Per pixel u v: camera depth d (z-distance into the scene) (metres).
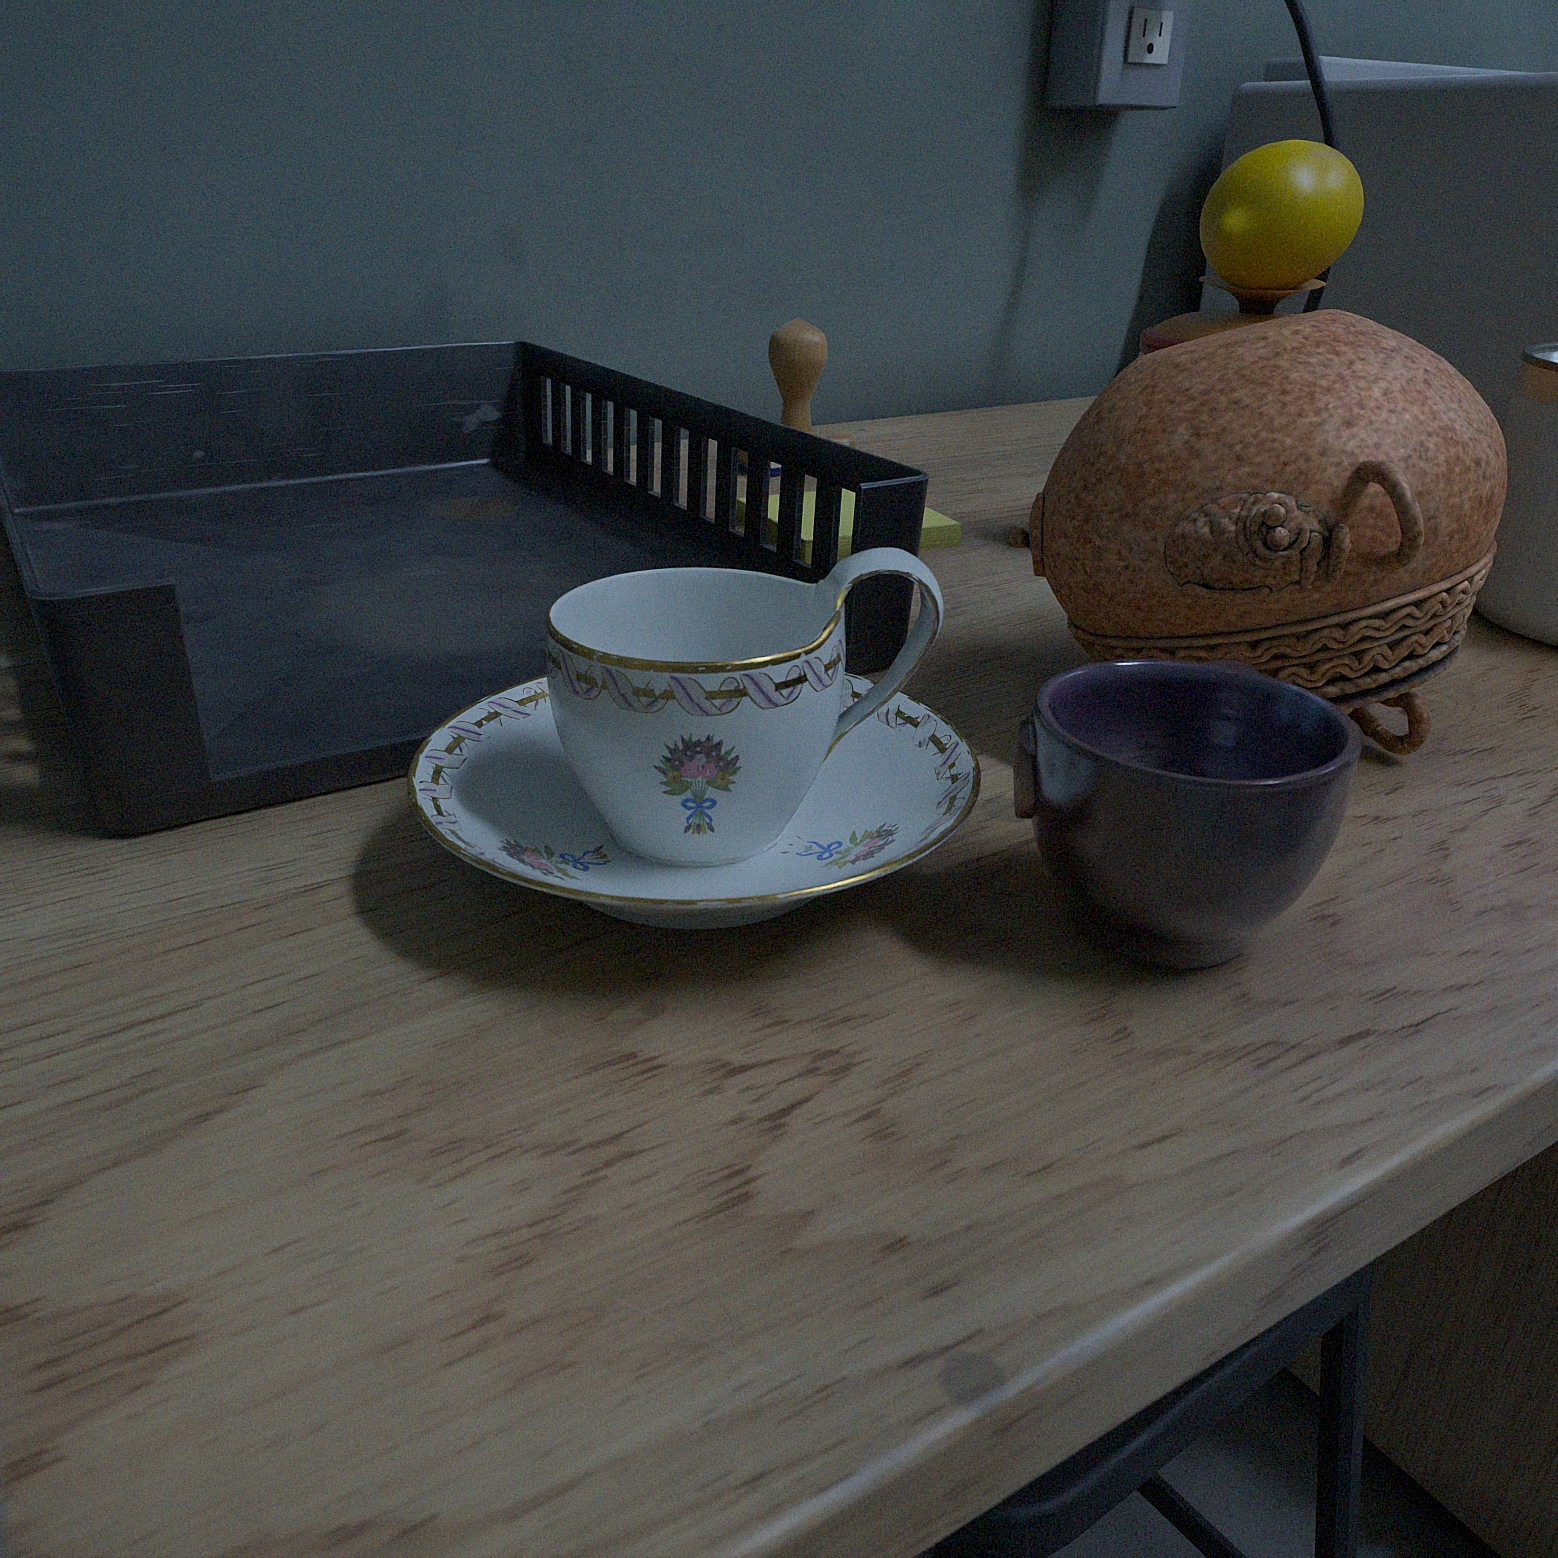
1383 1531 0.932
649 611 0.319
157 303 0.595
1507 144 0.704
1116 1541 0.922
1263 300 0.509
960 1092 0.238
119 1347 0.185
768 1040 0.251
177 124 0.572
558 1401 0.178
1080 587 0.362
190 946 0.276
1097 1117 0.232
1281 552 0.318
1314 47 0.687
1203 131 0.889
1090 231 0.870
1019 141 0.812
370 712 0.381
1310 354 0.330
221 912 0.289
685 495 0.639
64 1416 0.175
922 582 0.286
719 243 0.731
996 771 0.361
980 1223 0.209
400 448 0.647
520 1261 0.200
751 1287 0.196
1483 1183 0.248
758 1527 0.162
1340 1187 0.218
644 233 0.705
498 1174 0.217
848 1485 0.168
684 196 0.709
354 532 0.554
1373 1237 0.229
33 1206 0.209
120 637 0.295
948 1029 0.255
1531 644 0.464
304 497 0.607
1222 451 0.325
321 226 0.619
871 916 0.292
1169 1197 0.215
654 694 0.262
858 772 0.329
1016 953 0.279
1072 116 0.826
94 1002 0.258
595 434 0.606
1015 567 0.538
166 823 0.320
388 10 0.599
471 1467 0.169
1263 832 0.244
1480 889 0.307
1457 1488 0.905
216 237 0.597
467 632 0.444
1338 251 0.490
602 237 0.694
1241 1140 0.228
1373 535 0.318
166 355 0.605
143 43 0.554
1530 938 0.288
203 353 0.613
